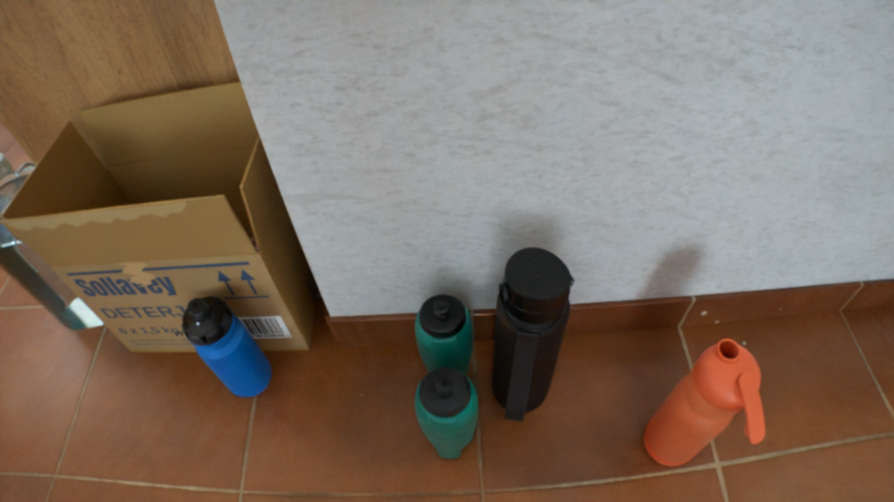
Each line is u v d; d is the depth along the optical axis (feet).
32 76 2.108
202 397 2.406
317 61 1.372
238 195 2.636
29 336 2.663
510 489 2.087
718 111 1.526
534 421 2.276
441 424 1.791
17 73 2.087
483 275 2.182
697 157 1.684
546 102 1.511
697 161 1.698
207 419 2.331
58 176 2.052
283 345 2.523
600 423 2.248
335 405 2.368
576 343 2.516
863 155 1.656
